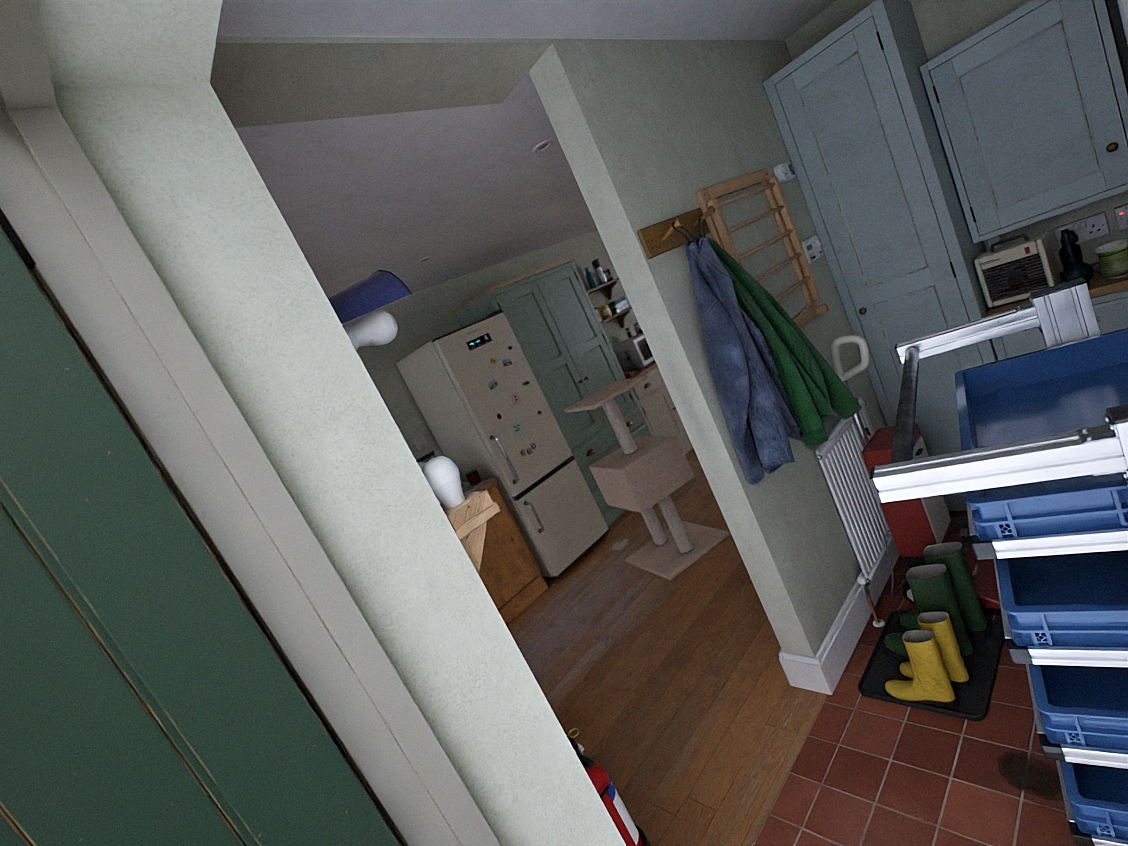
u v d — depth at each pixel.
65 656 0.487
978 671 1.725
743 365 1.579
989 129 2.024
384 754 0.667
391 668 0.675
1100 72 1.781
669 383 1.777
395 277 0.880
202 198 0.666
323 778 0.580
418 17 1.169
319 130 1.408
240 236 0.687
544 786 0.843
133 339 0.571
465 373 3.502
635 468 3.058
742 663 2.234
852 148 2.177
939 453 2.477
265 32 1.011
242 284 0.680
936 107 2.088
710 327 1.607
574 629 3.078
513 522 3.649
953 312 2.190
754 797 1.679
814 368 1.720
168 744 0.522
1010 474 0.669
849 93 2.104
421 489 0.788
